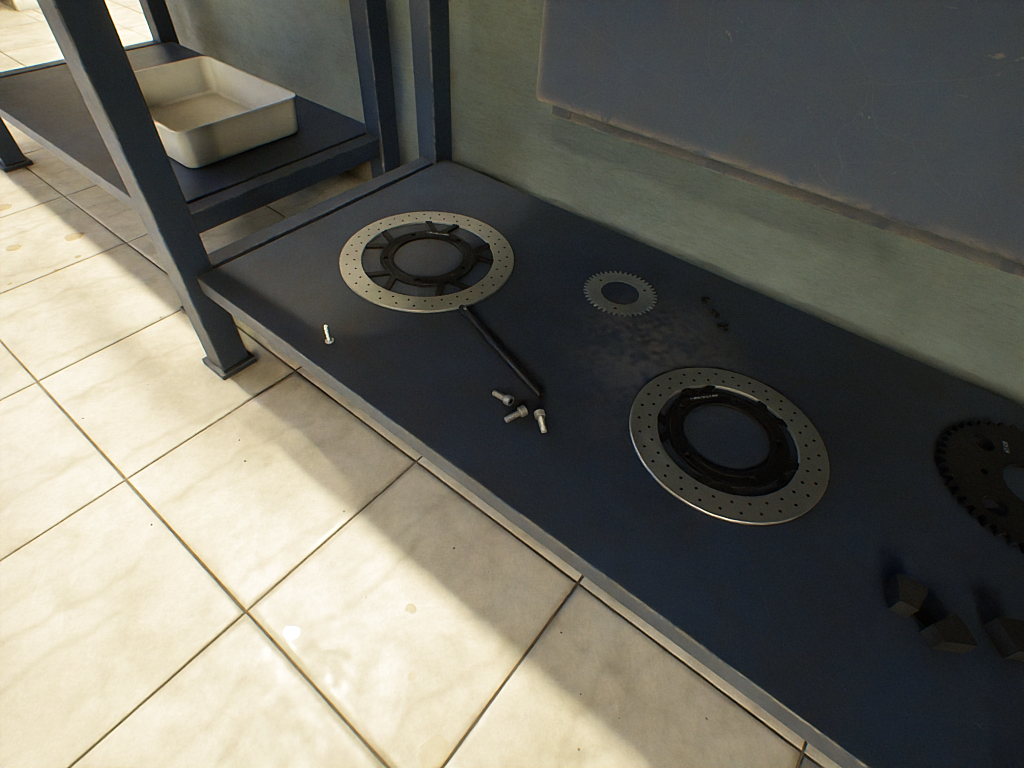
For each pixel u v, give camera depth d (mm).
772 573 543
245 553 741
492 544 766
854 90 190
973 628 514
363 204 990
